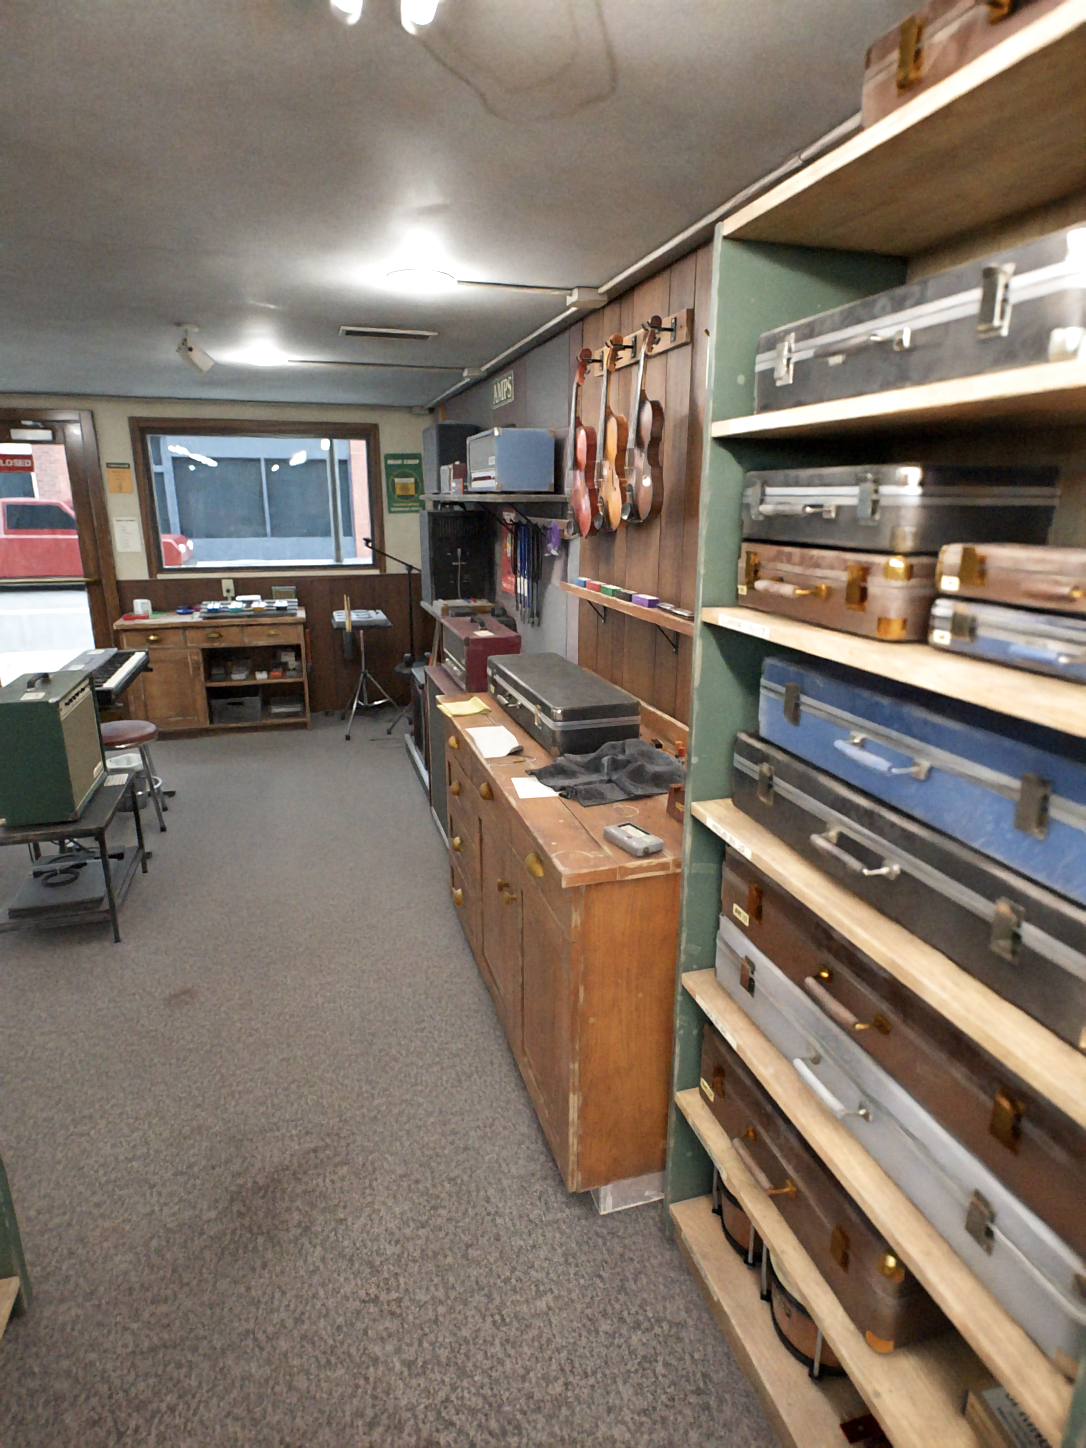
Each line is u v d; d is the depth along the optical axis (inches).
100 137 55.85
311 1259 67.79
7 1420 55.94
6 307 106.72
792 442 53.60
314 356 143.38
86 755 120.42
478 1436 55.09
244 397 203.78
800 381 45.24
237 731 215.64
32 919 112.07
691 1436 55.14
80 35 43.46
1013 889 34.36
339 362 149.29
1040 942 33.28
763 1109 54.89
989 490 39.79
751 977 55.70
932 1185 40.17
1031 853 33.67
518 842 77.66
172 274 90.45
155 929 119.24
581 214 70.72
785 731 50.72
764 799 52.32
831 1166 45.19
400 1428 55.55
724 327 50.22
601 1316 63.19
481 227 74.24
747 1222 62.47
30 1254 68.17
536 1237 69.91
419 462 229.27
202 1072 89.74
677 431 86.68
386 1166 77.23
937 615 38.59
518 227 74.20
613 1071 67.73
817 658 51.90
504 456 118.54
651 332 82.98
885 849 42.01
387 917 122.89
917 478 38.48
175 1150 79.02
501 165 60.32
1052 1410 32.61
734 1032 55.58
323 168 60.99
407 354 140.99
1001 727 36.43
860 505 41.18
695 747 57.55
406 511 231.64
